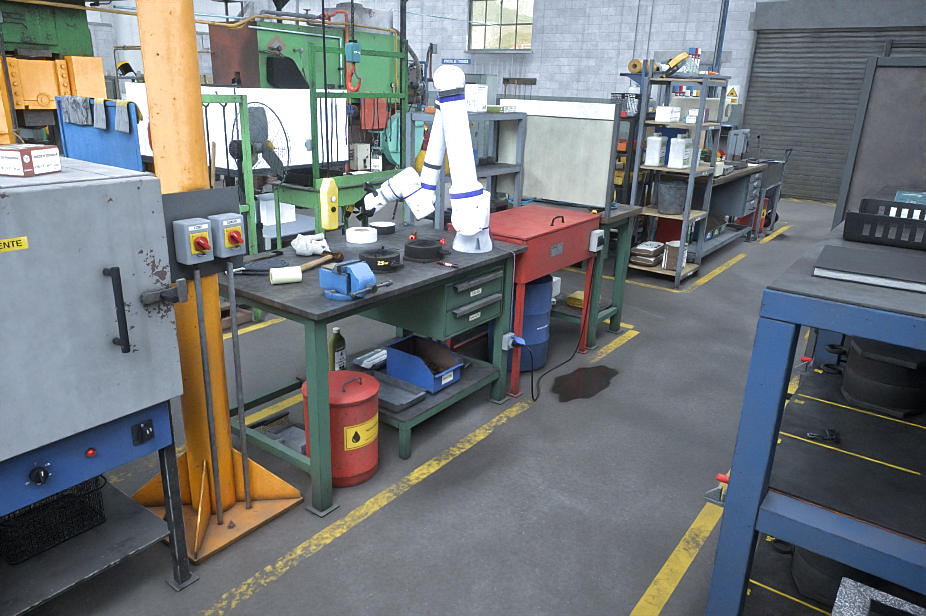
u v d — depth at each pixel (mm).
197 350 2443
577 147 4212
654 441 3370
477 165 4247
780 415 1203
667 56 11951
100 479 2543
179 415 3472
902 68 2365
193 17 2171
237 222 2343
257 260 3047
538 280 4269
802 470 1350
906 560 1109
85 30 6652
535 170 4428
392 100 10134
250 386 3819
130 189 1824
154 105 2177
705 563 2517
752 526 1251
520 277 3584
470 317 3314
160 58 2124
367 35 9459
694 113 5857
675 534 2674
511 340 3580
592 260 4260
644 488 2972
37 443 1773
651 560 2523
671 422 3567
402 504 2804
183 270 2295
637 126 6439
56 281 1723
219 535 2551
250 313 4798
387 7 15372
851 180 2536
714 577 1324
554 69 13293
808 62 10678
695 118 5577
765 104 11161
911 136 2396
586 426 3495
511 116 4195
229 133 5816
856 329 1069
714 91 7792
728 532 1283
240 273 2825
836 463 1380
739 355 4499
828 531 1173
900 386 1579
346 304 2496
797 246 7730
